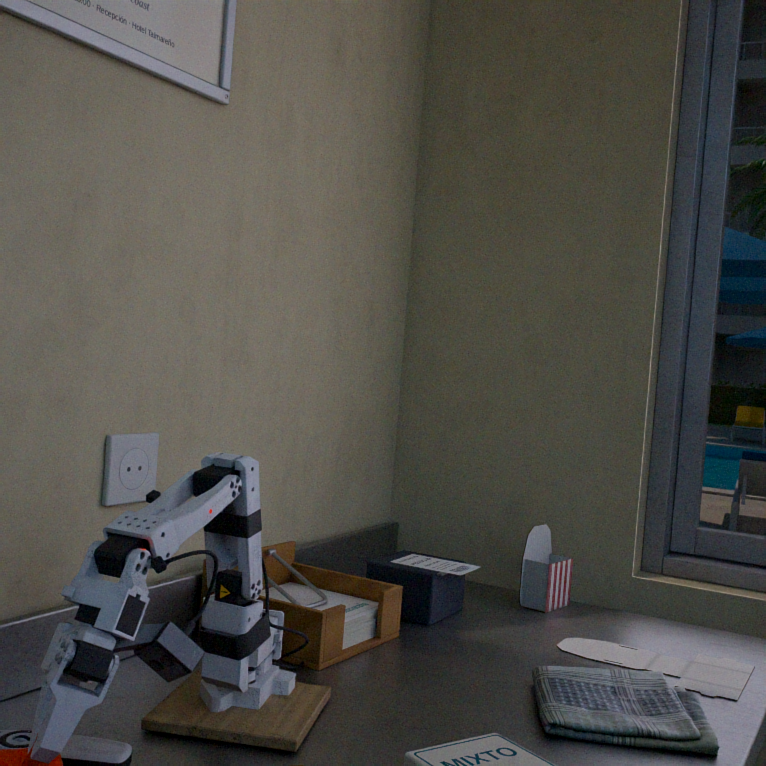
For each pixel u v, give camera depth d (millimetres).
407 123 1709
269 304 1382
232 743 912
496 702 1077
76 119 1038
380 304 1675
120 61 1088
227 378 1309
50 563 1057
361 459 1660
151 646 789
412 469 1753
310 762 883
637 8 1571
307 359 1483
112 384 1118
